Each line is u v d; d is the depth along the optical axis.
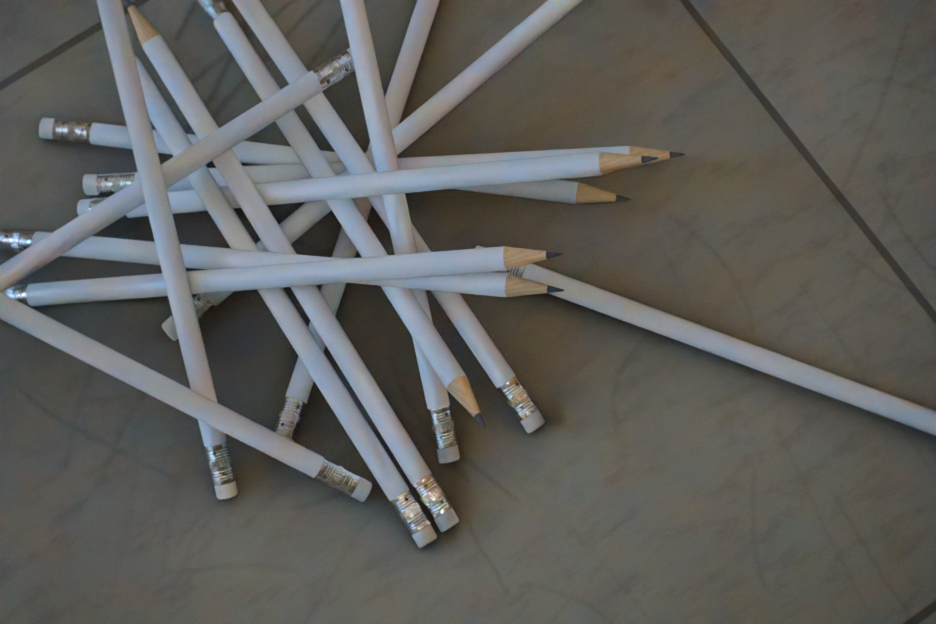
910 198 0.745
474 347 0.713
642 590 0.704
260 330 0.729
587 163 0.674
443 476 0.715
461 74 0.718
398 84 0.749
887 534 0.710
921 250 0.739
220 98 0.755
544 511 0.711
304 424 0.720
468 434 0.719
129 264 0.736
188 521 0.710
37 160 0.747
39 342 0.728
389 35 0.762
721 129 0.752
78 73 0.757
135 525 0.709
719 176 0.747
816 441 0.719
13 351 0.727
